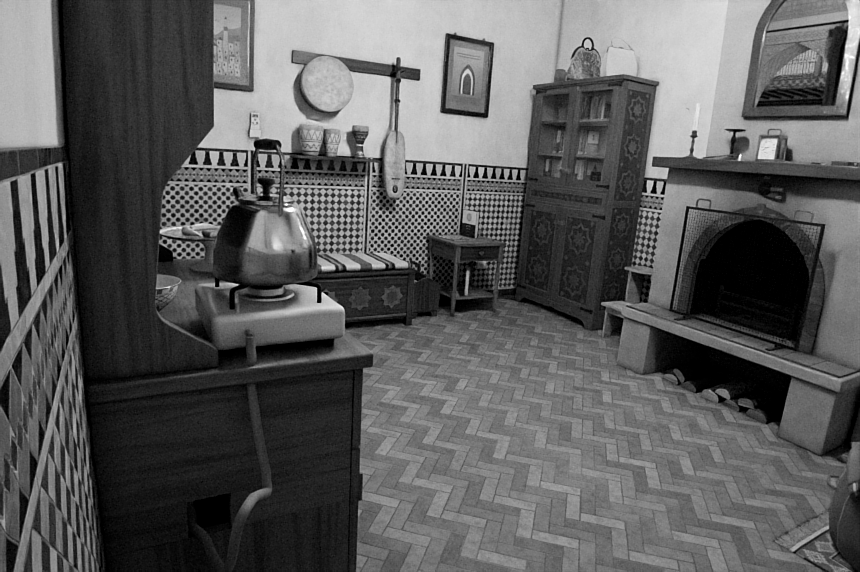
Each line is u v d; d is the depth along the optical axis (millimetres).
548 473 2072
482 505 1849
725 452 2305
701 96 3451
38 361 403
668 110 3674
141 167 737
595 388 2922
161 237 3400
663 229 3197
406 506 1817
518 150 4605
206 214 3503
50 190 519
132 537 841
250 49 3383
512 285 4907
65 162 661
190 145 761
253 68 3418
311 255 977
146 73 713
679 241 3107
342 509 1027
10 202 335
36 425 375
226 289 1033
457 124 4261
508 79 4396
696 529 1777
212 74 754
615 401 2770
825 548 1692
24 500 316
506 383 2914
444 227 4416
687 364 3356
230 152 3488
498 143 4490
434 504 1838
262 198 941
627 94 3627
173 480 854
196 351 831
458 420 2458
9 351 310
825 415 2282
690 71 3506
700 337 2788
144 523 846
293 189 3745
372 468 2029
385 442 2223
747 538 1739
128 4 684
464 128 4300
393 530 1692
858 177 2215
